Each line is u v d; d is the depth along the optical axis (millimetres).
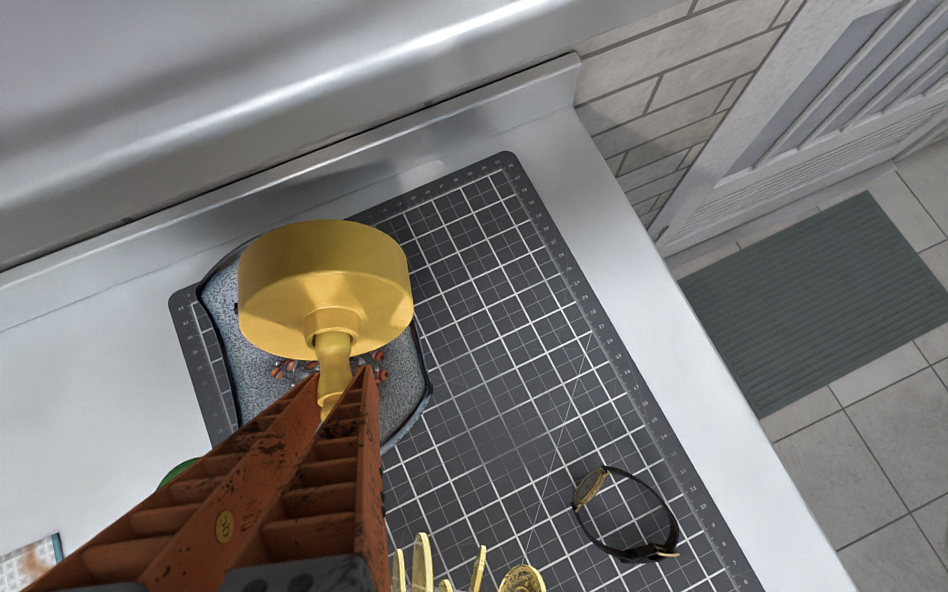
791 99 728
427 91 91
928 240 1315
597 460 354
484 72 93
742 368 1225
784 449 1176
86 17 85
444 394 369
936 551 1110
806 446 1177
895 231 1320
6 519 353
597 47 409
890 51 724
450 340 380
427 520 345
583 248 403
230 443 157
